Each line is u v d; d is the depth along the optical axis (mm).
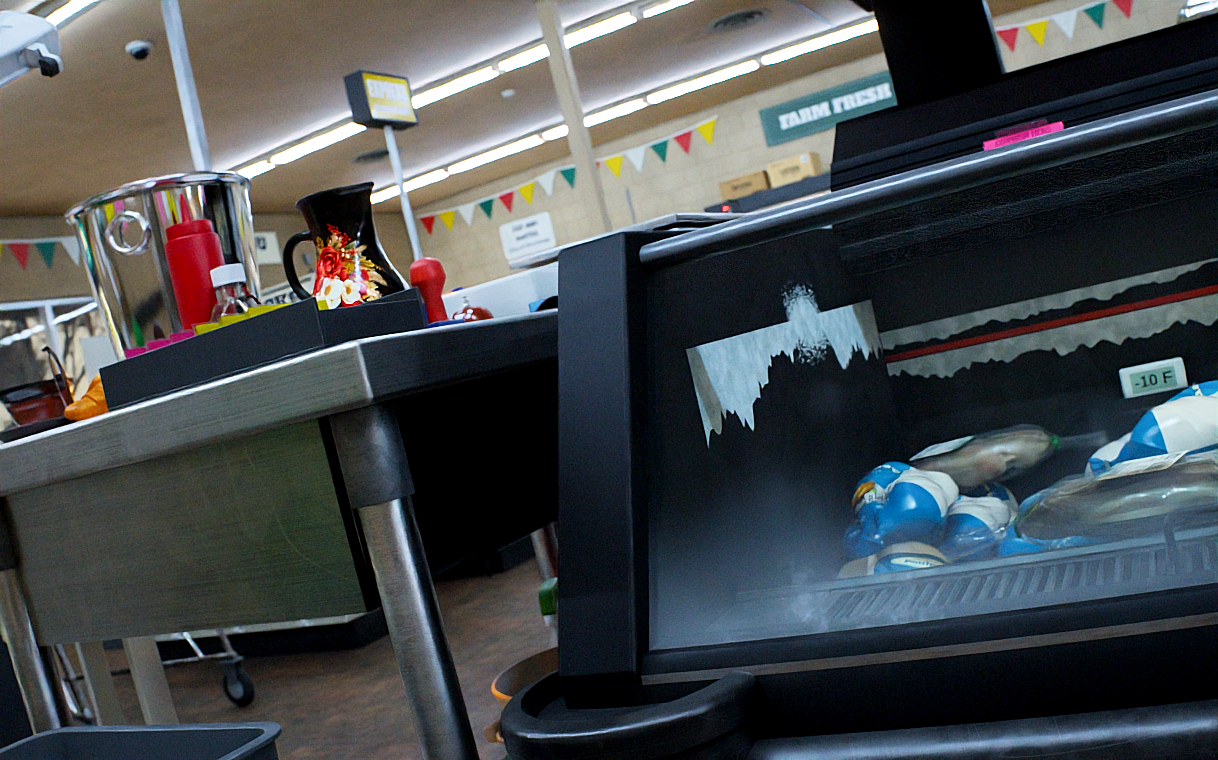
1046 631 592
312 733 2922
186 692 3768
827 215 768
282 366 763
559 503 774
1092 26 10321
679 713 634
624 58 9246
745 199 11267
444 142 10780
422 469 943
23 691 1031
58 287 9428
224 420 795
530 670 1350
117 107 7124
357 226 976
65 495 980
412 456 934
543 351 940
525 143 11336
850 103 11476
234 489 877
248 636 4132
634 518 744
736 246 806
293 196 11492
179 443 820
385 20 6874
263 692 3525
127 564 952
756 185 11462
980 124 1299
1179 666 557
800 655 660
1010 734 589
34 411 1086
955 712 613
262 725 733
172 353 854
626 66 9532
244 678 3368
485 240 13695
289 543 858
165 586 932
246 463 867
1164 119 661
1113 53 1279
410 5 6718
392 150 4743
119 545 953
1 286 8914
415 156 11082
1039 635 593
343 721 2977
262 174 10152
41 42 1070
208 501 893
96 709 1774
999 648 603
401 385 764
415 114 4872
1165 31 1261
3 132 6937
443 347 816
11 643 1029
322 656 3887
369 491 791
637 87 10422
